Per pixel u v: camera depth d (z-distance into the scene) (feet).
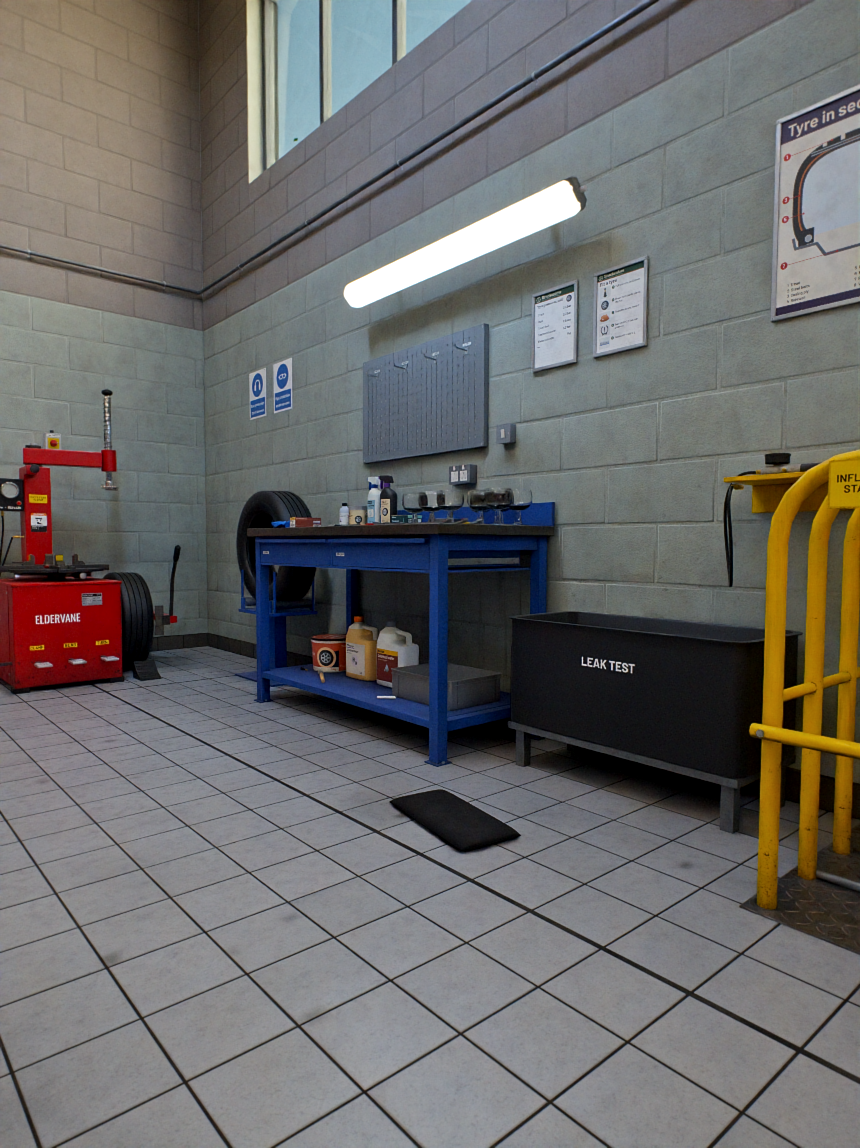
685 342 8.315
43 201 15.883
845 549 6.144
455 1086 3.587
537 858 6.188
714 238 8.006
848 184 6.947
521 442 10.284
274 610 13.560
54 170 15.996
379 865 6.046
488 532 9.006
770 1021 4.083
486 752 9.328
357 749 9.442
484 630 11.003
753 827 6.878
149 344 17.511
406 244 12.079
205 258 18.109
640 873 5.913
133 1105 3.461
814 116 7.156
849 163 6.933
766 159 7.546
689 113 8.176
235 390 17.103
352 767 8.681
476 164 10.768
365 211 12.923
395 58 12.685
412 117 11.844
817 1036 3.960
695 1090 3.566
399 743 9.729
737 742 6.607
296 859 6.156
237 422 17.083
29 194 15.705
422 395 11.751
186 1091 3.550
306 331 14.586
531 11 9.863
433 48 11.398
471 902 5.427
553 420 9.830
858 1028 4.027
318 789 7.902
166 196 17.613
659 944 4.865
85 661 12.945
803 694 5.538
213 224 17.684
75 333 16.427
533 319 9.985
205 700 12.348
